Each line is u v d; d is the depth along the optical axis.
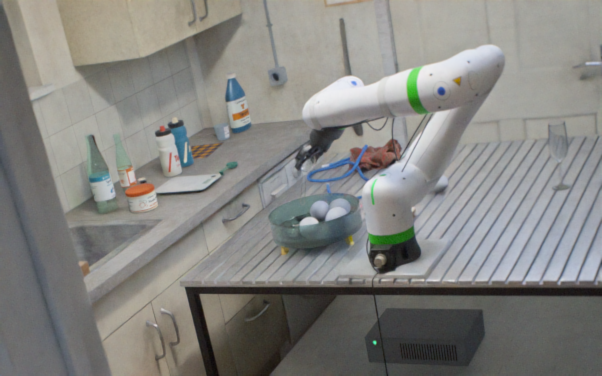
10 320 1.072
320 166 3.999
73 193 3.778
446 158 2.846
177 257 3.371
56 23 3.672
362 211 3.387
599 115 3.842
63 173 3.724
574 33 3.752
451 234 3.022
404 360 3.540
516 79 3.924
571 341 3.448
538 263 2.694
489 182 3.392
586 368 3.262
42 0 3.602
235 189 3.625
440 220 3.166
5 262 1.063
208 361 3.250
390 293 2.826
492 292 2.682
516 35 3.854
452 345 3.424
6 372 1.088
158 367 3.287
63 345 1.142
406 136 4.243
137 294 3.173
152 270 3.243
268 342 3.964
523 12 3.803
